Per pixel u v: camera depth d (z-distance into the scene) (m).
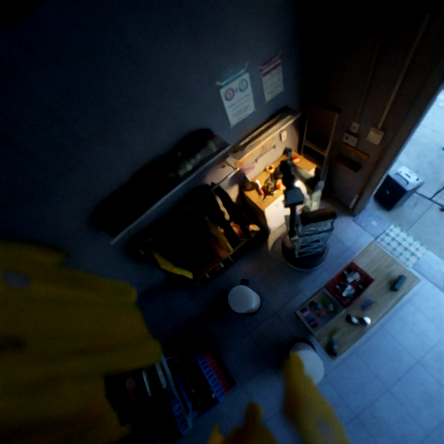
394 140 1.384
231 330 2.446
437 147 2.487
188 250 1.710
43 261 0.506
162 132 1.366
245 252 2.807
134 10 0.820
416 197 2.316
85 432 0.512
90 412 0.557
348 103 1.604
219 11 1.005
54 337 0.399
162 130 1.355
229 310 2.578
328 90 1.684
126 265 2.151
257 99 1.608
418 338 1.714
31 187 1.089
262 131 1.809
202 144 1.485
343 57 1.359
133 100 1.111
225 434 1.914
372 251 1.801
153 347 0.646
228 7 1.012
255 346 2.258
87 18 0.754
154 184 1.346
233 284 2.728
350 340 1.548
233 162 2.002
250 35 1.193
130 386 1.808
